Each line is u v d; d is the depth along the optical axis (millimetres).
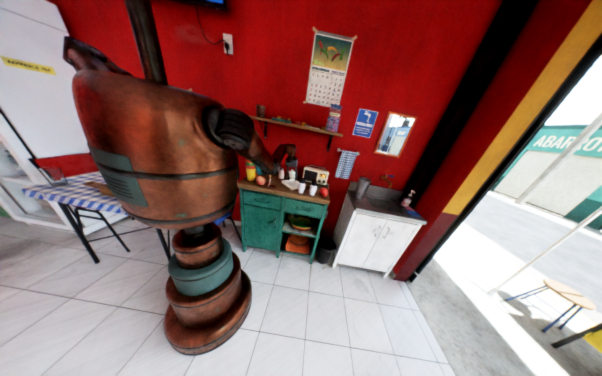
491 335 1260
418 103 1177
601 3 634
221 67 1170
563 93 792
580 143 4941
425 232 1292
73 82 341
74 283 1076
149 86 347
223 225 1845
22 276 1058
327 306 1241
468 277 1830
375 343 1071
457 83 1100
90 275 1139
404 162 1398
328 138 1352
